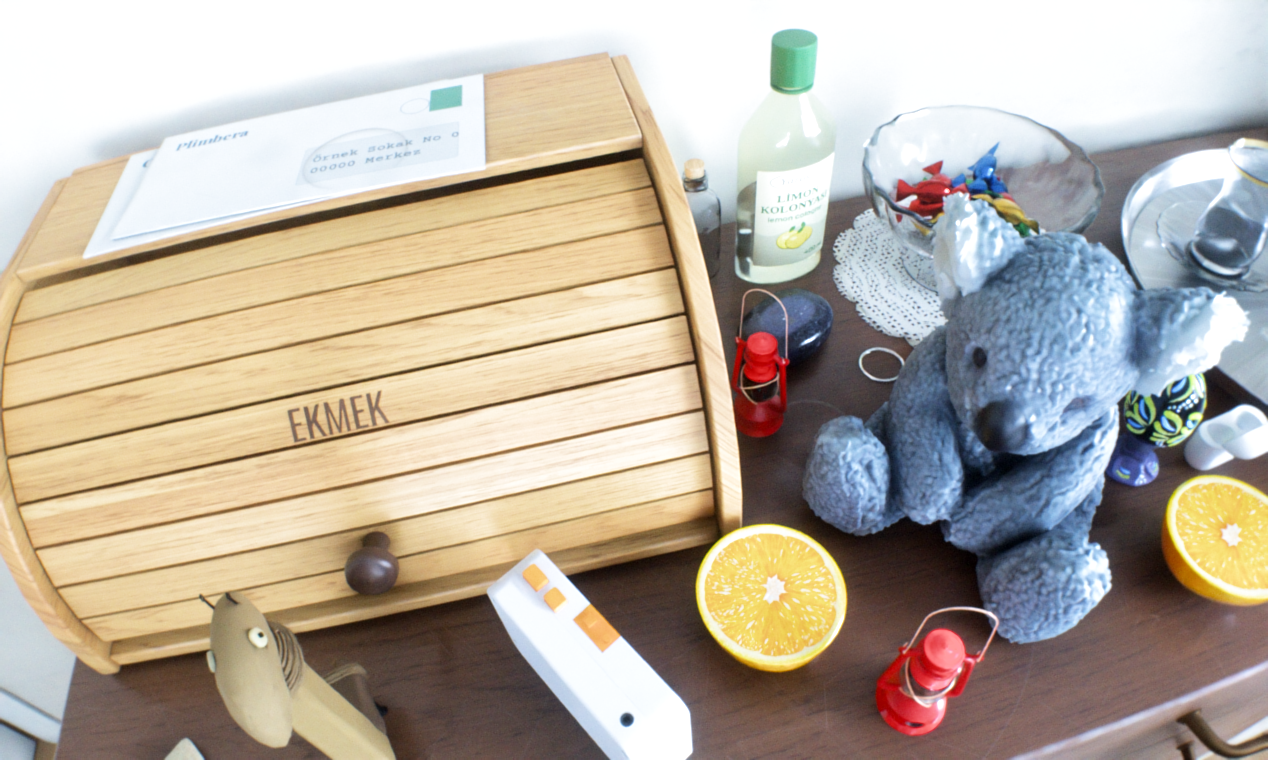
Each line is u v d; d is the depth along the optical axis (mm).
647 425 387
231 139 456
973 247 333
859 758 358
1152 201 615
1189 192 619
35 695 1100
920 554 428
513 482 388
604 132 420
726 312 576
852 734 366
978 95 631
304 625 418
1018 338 320
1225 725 646
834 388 516
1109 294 304
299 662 271
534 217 397
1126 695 360
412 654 417
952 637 323
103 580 378
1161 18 602
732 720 377
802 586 381
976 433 342
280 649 265
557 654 330
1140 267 562
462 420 376
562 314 379
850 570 426
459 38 514
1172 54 632
